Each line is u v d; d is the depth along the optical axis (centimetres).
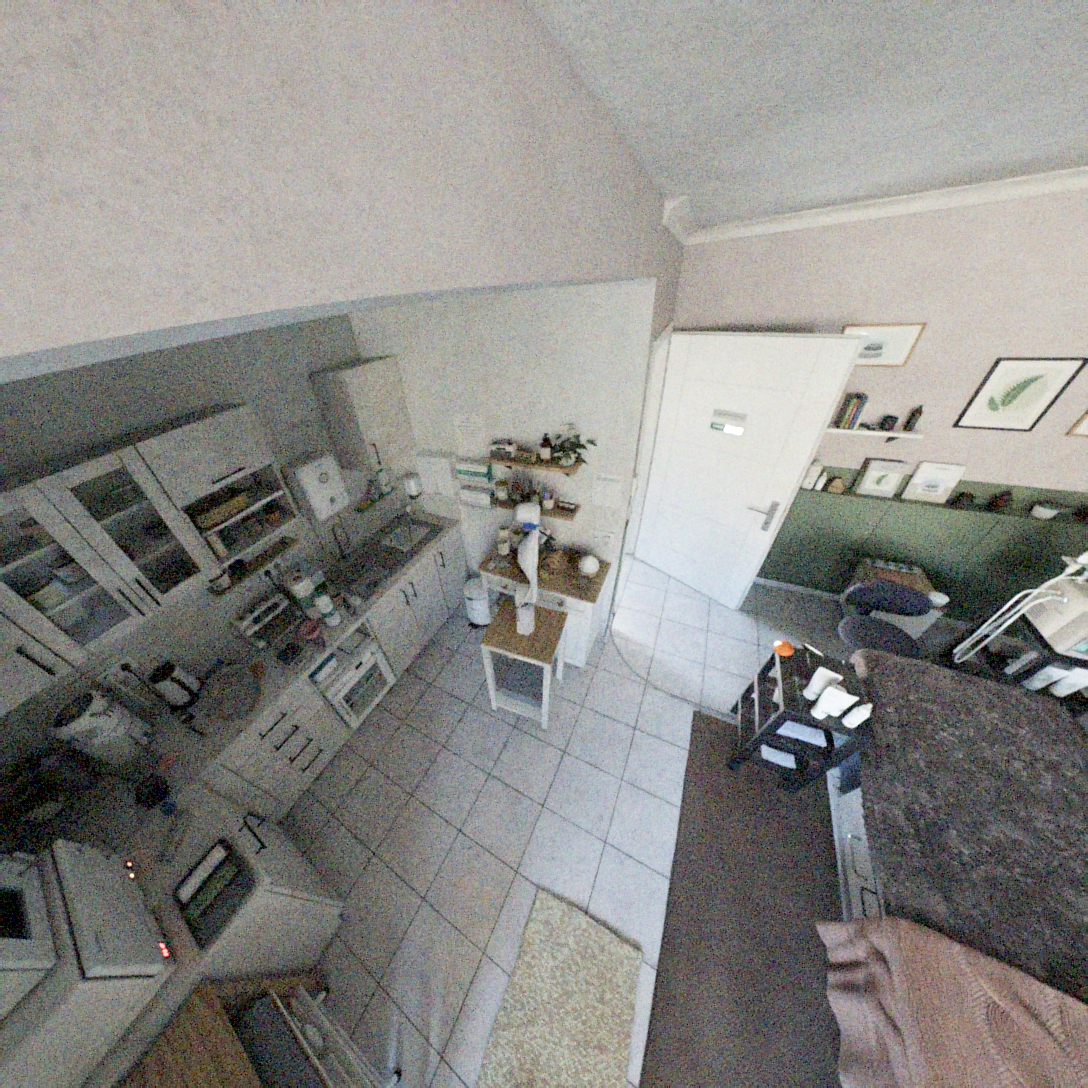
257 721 149.6
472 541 272.4
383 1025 117.3
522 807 174.4
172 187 12.3
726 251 185.7
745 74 41.4
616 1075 100.6
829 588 246.1
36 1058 59.8
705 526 249.6
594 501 194.4
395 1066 108.8
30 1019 60.8
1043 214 122.7
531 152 33.2
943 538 192.2
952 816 101.4
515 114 29.5
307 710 176.9
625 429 162.7
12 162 9.0
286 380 188.6
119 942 76.6
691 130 57.3
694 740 186.5
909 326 161.4
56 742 132.0
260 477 178.7
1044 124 66.4
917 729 120.9
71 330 11.1
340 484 211.5
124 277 11.9
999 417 159.7
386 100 18.7
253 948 100.9
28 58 8.7
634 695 215.9
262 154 14.4
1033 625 139.2
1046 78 47.1
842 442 204.4
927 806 104.9
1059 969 74.0
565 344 155.3
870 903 104.0
